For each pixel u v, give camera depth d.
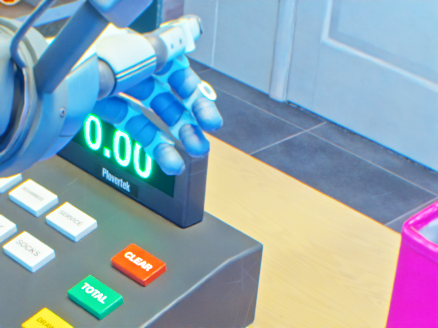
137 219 1.040
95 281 0.979
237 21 3.695
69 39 0.428
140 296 0.971
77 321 0.960
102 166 1.075
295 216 1.222
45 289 0.992
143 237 1.022
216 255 0.994
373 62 3.362
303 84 3.594
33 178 1.101
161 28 0.545
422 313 0.678
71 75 0.481
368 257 1.165
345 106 3.503
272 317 1.071
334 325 1.067
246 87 3.752
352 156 3.402
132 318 0.954
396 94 3.342
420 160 3.369
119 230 1.033
